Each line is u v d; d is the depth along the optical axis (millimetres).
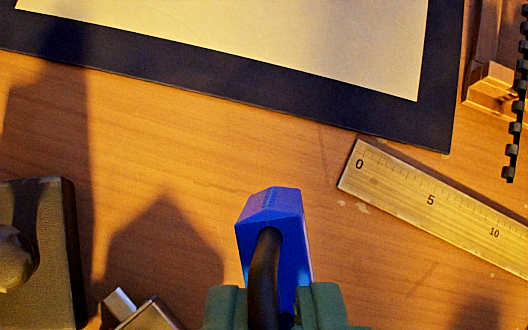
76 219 276
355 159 305
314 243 297
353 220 302
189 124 299
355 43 318
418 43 324
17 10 294
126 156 291
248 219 145
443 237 304
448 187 310
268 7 315
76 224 274
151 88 300
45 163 284
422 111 317
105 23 300
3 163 281
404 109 315
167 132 297
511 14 343
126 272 280
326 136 309
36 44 292
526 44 304
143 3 305
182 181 293
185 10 307
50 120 289
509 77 296
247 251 144
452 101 321
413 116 315
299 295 116
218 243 290
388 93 315
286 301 145
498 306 305
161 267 283
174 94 301
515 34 341
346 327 99
